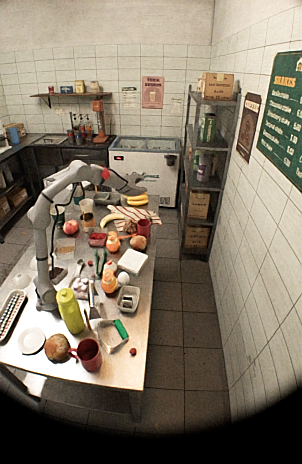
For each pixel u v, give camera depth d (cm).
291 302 77.3
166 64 274.4
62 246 126.3
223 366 141.6
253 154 126.1
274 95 100.4
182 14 244.4
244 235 133.6
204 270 219.8
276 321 86.0
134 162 280.4
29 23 259.2
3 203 258.8
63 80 294.0
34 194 312.8
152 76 283.0
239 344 122.8
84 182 201.7
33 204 321.2
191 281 208.2
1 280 201.6
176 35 256.7
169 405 120.8
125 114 310.5
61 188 77.4
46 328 83.9
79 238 132.5
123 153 275.7
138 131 320.9
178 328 168.0
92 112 313.0
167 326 169.5
